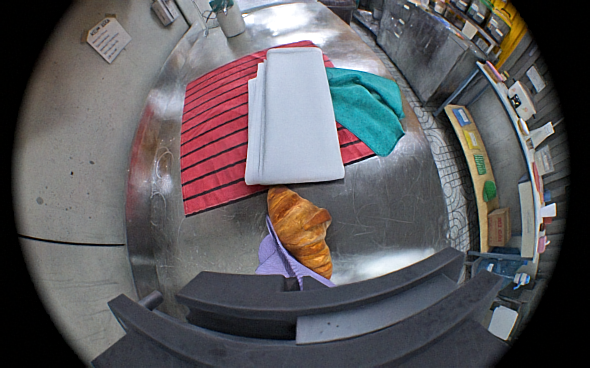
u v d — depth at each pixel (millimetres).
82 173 109
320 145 199
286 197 191
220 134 274
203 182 253
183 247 228
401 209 203
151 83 292
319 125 200
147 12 165
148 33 215
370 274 185
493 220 530
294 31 353
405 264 180
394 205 207
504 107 283
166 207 252
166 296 203
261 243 214
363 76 272
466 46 341
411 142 227
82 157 109
